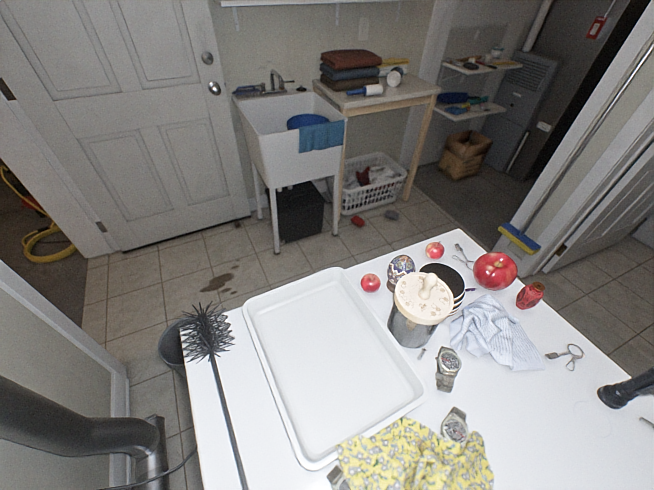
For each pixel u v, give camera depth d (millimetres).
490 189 2688
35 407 717
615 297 1880
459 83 2479
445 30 2084
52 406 771
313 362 541
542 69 2315
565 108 2305
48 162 1523
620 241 2250
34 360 920
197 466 1217
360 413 485
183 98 1583
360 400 498
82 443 868
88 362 1205
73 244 2003
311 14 1681
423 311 492
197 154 1815
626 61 1221
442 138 2832
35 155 1490
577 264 2070
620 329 1720
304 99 1853
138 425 1024
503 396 512
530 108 2479
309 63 1852
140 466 1078
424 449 418
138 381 1442
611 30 1946
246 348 559
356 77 1765
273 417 480
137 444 1014
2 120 1353
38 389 898
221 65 1654
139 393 1404
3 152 1429
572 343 586
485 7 2116
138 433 1013
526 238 1817
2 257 1963
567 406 504
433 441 438
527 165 2699
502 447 460
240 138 1976
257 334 556
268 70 1776
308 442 454
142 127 1581
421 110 2467
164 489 1051
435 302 505
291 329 586
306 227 2104
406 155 2743
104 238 1932
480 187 2706
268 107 1787
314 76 1918
